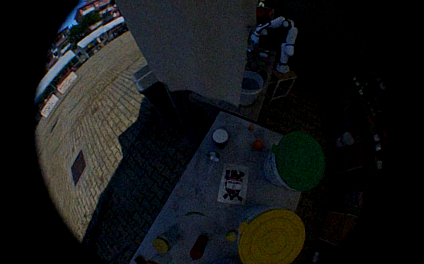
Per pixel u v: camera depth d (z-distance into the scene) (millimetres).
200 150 686
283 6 1042
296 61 1678
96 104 2501
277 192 506
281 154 395
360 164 620
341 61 1092
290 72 1358
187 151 1519
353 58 883
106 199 1175
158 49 155
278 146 410
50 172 1380
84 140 1846
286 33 1394
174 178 1342
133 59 3645
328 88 1607
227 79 177
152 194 1241
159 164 1454
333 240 446
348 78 1069
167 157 1499
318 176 320
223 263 305
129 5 103
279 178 389
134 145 1645
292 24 838
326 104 1642
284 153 393
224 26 106
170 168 1415
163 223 473
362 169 587
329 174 1057
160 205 1164
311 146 387
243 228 280
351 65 987
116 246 778
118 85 2754
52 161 1596
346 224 447
